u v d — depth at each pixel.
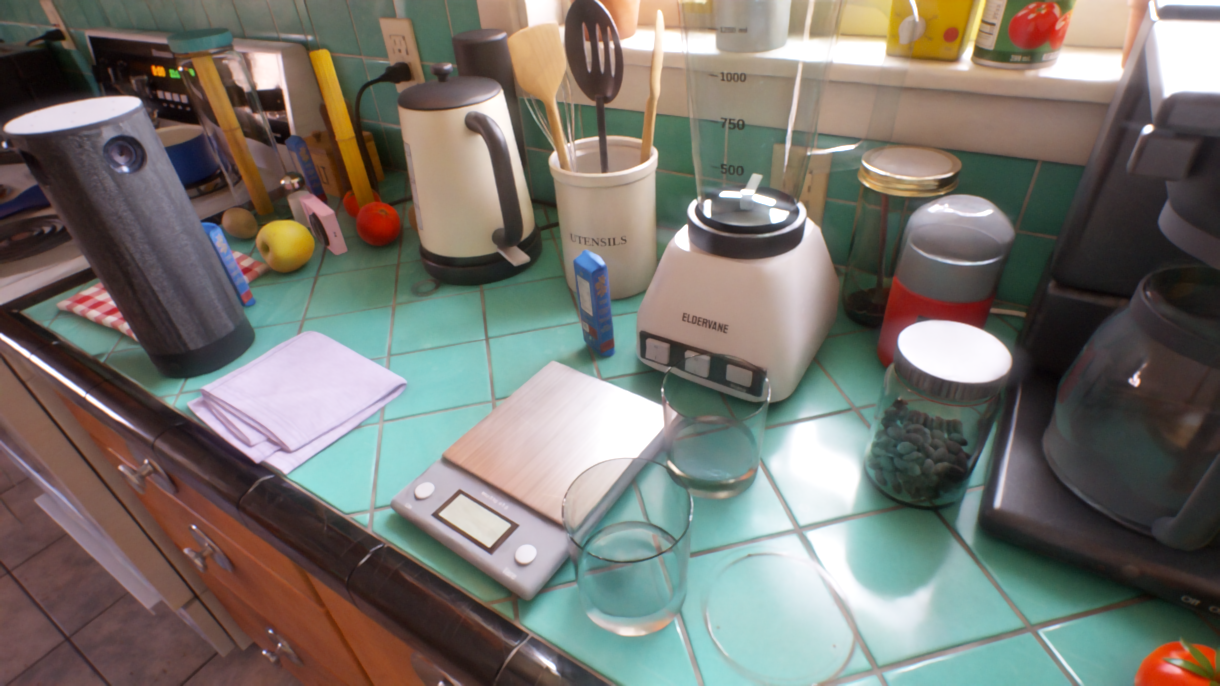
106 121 0.557
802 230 0.569
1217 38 0.353
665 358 0.607
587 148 0.769
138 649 1.422
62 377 0.711
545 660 0.415
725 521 0.499
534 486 0.511
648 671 0.410
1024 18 0.560
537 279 0.823
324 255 0.919
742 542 0.485
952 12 0.597
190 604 1.239
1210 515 0.344
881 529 0.484
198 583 1.233
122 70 1.387
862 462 0.538
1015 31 0.569
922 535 0.477
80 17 1.523
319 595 0.686
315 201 0.924
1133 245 0.475
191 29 1.292
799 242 0.573
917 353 0.445
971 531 0.477
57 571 1.608
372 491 0.551
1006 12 0.567
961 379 0.421
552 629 0.437
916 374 0.437
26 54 1.430
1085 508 0.447
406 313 0.777
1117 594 0.430
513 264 0.762
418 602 0.454
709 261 0.569
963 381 0.419
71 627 1.478
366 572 0.477
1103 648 0.402
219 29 0.896
